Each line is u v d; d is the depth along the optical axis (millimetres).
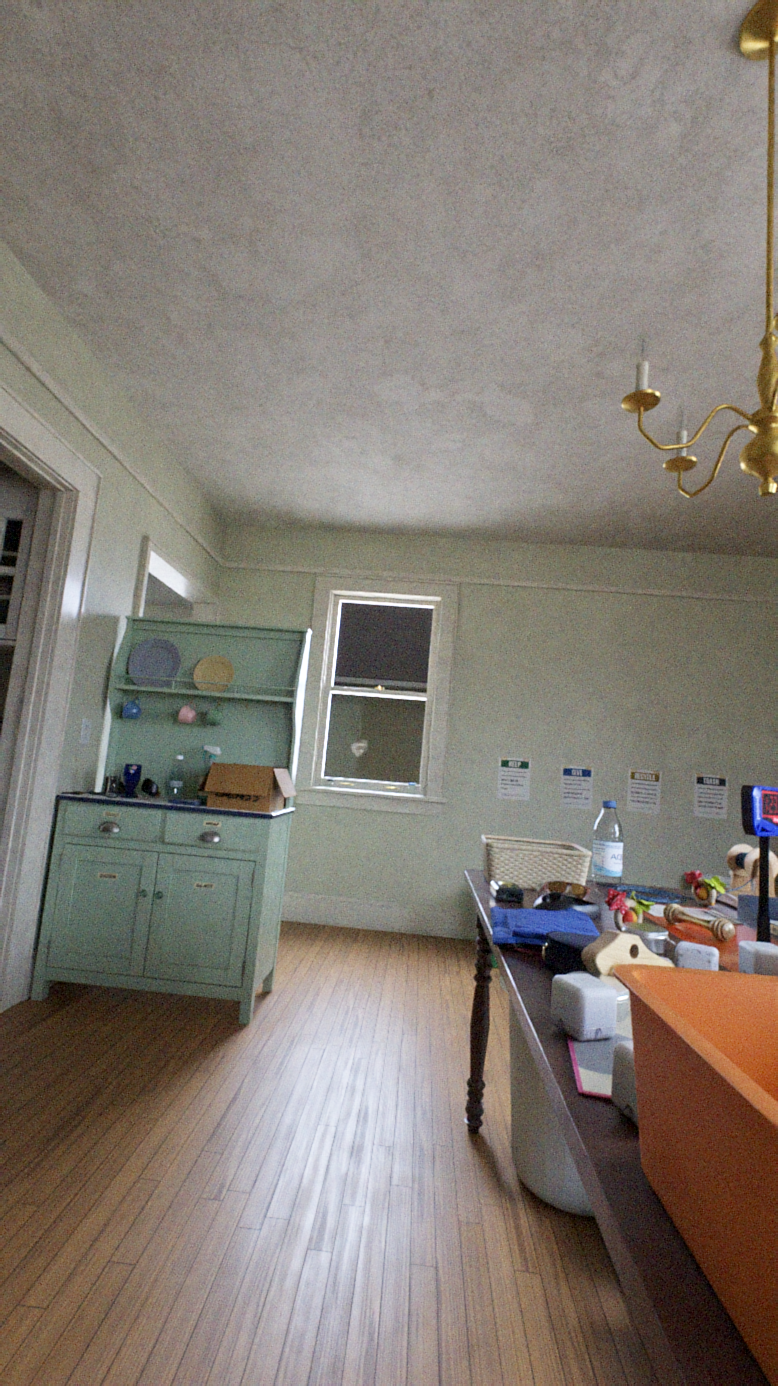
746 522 3689
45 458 2343
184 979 2453
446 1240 1384
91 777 2880
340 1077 2068
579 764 4081
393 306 2210
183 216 1913
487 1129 1835
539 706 4143
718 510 3566
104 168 1776
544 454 3119
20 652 2497
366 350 2455
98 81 1544
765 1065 507
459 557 4303
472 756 4125
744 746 4039
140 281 2194
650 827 4007
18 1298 1151
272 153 1690
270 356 2541
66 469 2477
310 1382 1041
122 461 2893
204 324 2385
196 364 2635
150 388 2838
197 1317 1143
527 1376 1084
